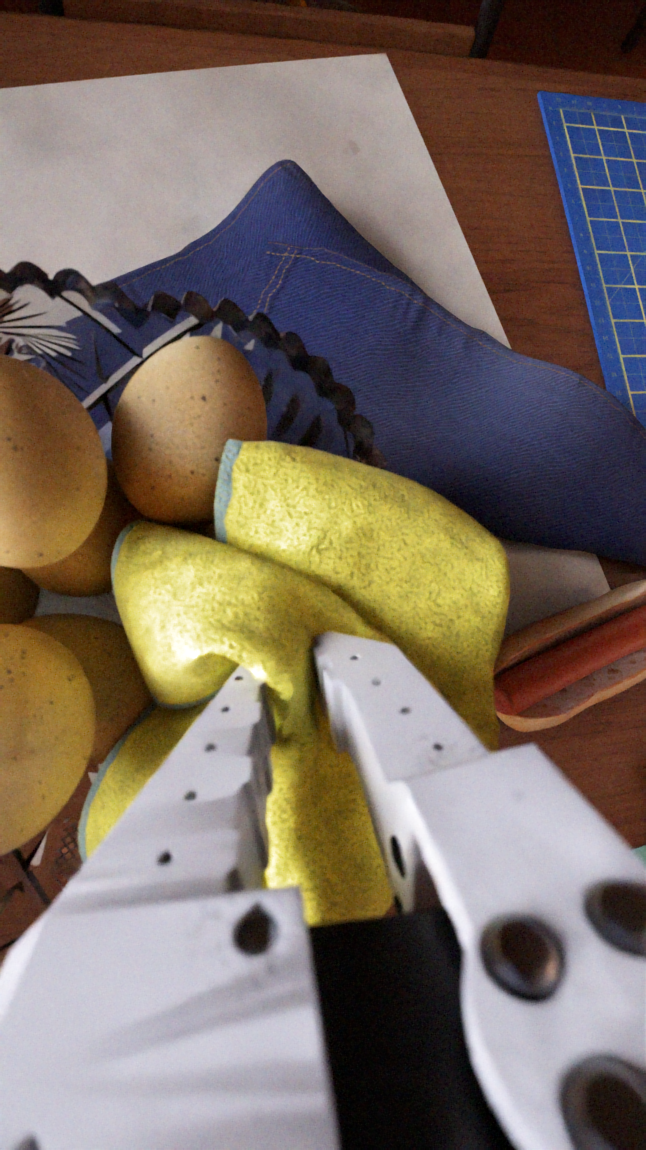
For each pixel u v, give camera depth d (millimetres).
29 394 103
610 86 350
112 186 271
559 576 280
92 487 111
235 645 95
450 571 127
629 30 1460
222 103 292
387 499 128
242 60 300
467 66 330
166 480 124
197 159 283
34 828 97
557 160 326
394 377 262
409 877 61
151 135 281
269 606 105
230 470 120
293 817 102
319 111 303
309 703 107
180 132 284
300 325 255
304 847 102
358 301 253
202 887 56
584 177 328
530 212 319
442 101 321
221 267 269
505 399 265
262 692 96
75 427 109
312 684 110
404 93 317
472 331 269
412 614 125
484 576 129
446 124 319
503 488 248
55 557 109
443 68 326
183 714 131
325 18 374
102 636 146
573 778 263
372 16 382
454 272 301
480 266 305
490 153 321
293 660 99
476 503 248
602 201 327
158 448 122
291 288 254
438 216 305
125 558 133
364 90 312
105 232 266
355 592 122
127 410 125
